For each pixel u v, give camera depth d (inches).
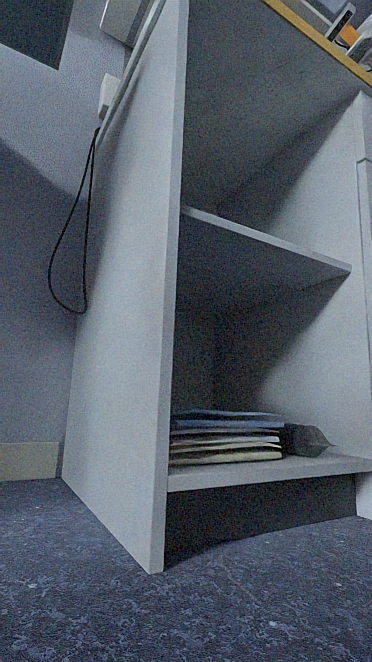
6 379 30.42
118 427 19.63
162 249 17.42
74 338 33.92
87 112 38.42
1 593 12.51
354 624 11.51
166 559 15.72
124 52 41.82
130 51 42.29
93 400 24.91
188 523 17.12
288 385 30.15
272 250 22.92
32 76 35.87
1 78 34.24
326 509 21.99
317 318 28.36
